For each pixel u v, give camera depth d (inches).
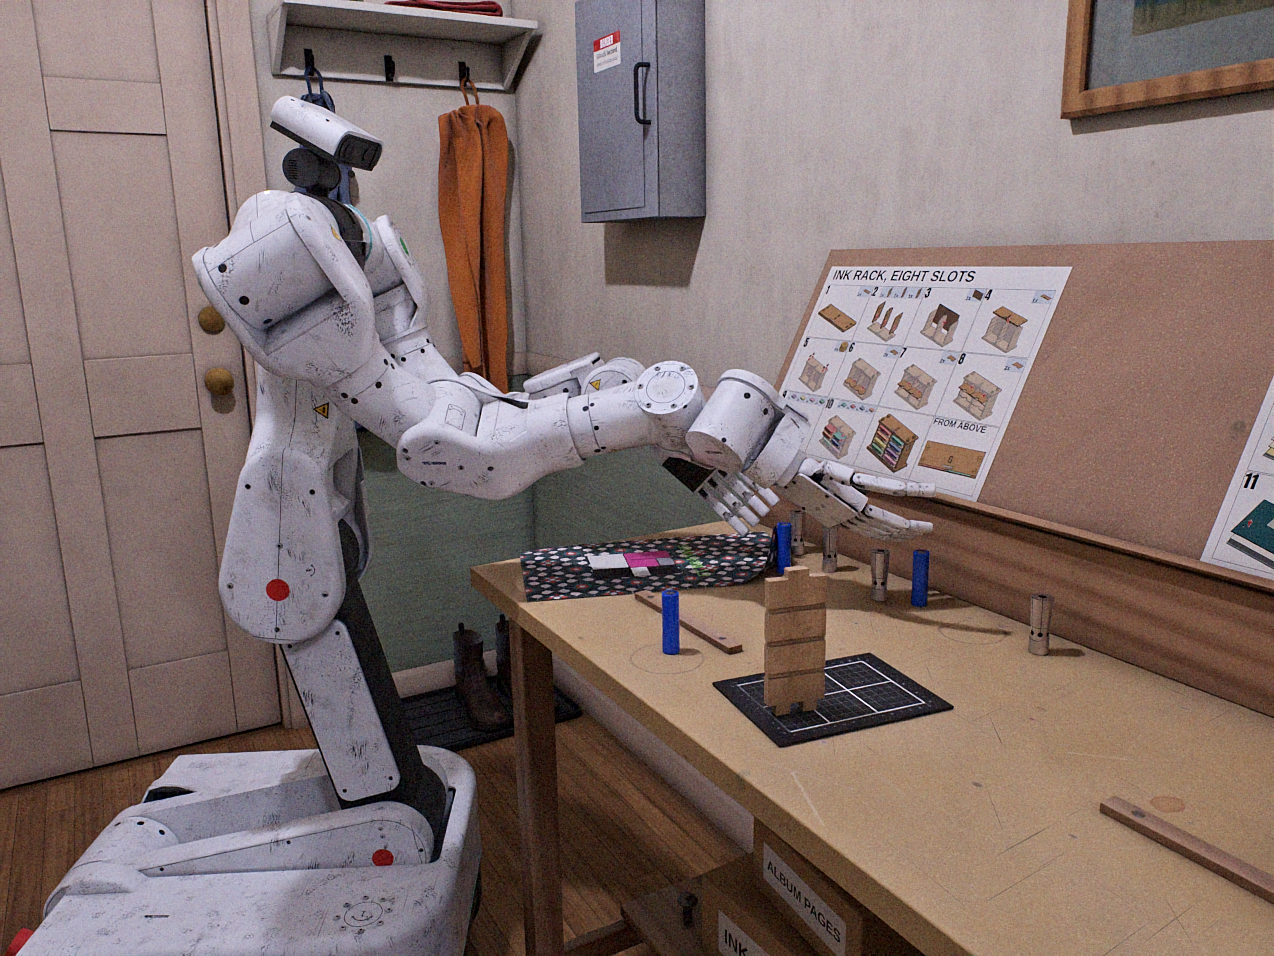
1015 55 47.75
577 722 100.29
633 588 47.34
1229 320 37.25
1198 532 35.31
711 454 43.54
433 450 43.67
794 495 44.43
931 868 25.59
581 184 80.43
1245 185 39.18
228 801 58.54
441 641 107.06
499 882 74.84
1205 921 23.39
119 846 55.42
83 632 90.02
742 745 32.18
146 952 46.93
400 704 57.00
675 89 69.54
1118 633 38.11
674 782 87.30
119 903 50.32
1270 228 38.56
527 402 46.78
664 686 36.69
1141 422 38.63
